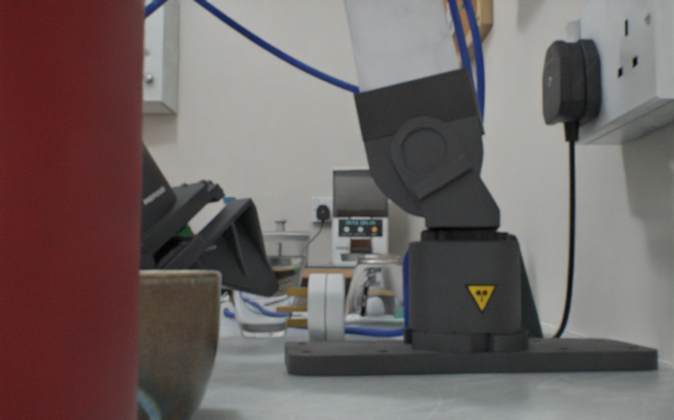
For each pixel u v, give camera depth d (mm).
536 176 750
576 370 388
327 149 2637
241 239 520
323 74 530
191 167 2634
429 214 384
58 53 88
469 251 390
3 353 82
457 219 382
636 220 484
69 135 89
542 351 390
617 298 519
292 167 2633
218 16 518
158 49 2449
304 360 371
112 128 96
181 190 507
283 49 2662
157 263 460
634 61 401
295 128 2642
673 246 428
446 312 391
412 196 386
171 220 470
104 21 95
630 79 404
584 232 593
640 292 477
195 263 471
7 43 83
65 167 88
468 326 387
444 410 286
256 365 411
